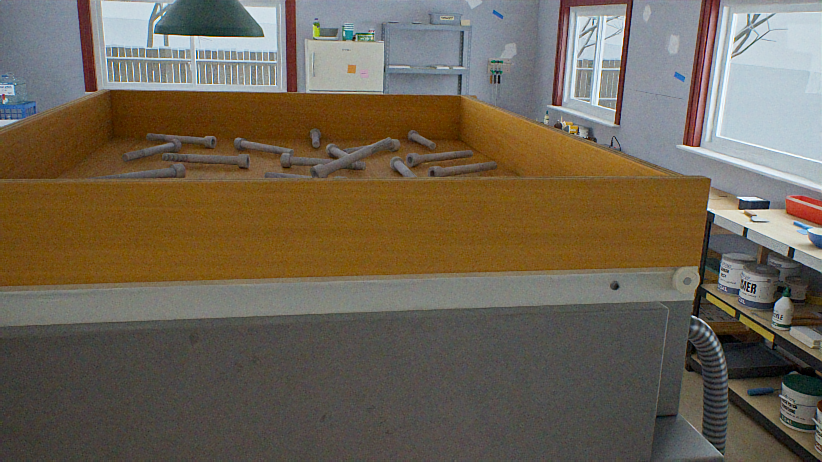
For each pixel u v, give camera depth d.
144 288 0.461
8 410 0.460
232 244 0.473
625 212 0.516
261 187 0.467
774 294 3.709
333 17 7.707
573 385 0.527
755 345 4.210
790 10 4.296
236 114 1.070
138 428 0.478
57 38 7.310
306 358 0.486
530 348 0.513
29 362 0.454
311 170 0.746
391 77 7.975
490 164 0.870
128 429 0.477
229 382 0.481
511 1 7.985
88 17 7.300
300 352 0.484
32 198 0.445
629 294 0.532
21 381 0.457
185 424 0.483
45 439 0.469
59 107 0.810
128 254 0.463
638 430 0.547
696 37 5.060
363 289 0.496
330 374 0.492
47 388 0.461
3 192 0.441
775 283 3.689
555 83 7.579
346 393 0.497
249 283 0.473
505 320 0.504
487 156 0.983
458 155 0.937
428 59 7.994
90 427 0.472
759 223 3.730
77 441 0.473
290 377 0.487
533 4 8.035
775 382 3.891
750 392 3.727
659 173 0.542
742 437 3.524
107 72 7.578
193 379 0.476
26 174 0.684
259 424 0.492
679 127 5.287
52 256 0.456
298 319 0.484
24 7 7.190
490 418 0.522
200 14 2.505
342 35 7.284
